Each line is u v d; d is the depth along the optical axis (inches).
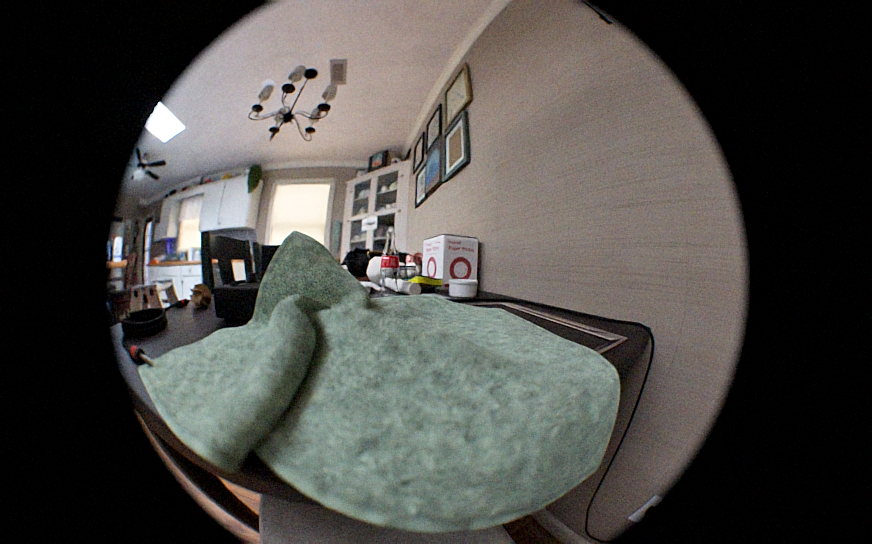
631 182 8.72
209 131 31.00
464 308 14.22
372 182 92.79
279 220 92.27
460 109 33.14
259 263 32.79
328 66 30.88
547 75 12.46
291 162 88.31
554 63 10.42
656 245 7.55
